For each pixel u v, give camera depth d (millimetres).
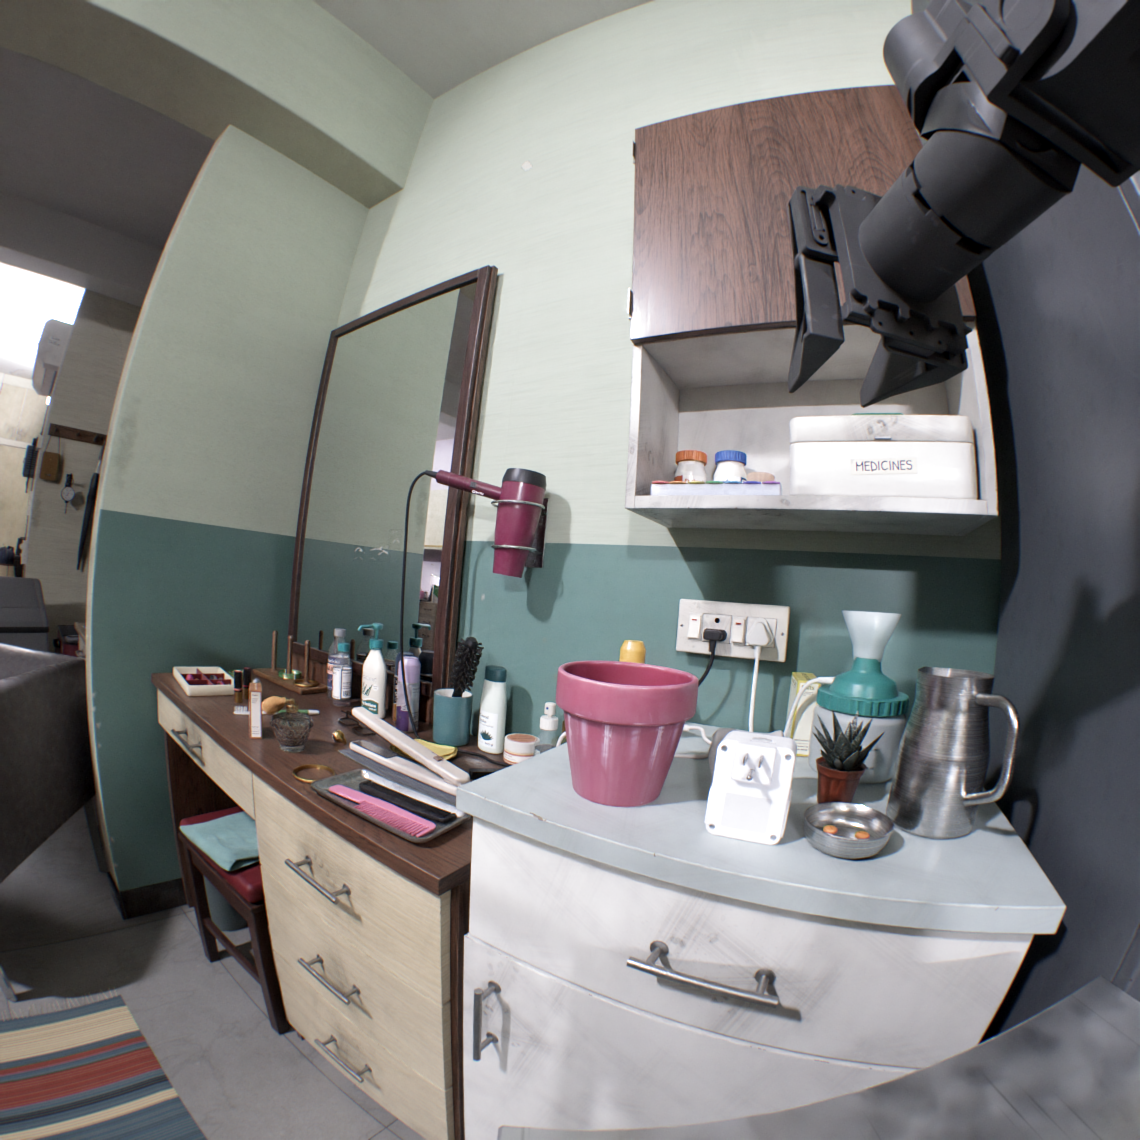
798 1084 260
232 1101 465
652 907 361
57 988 505
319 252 1383
